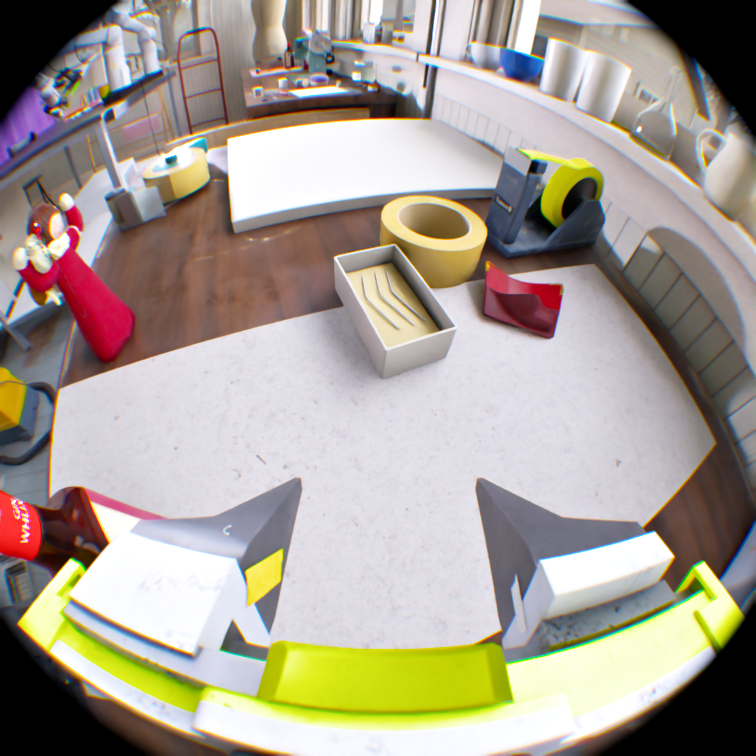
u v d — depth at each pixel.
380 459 0.234
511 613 0.071
